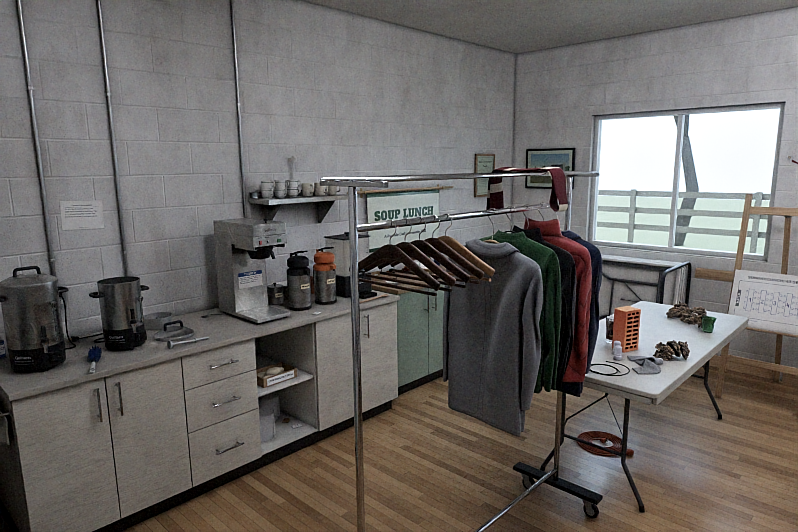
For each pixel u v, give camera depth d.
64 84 2.973
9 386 2.429
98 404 2.586
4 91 2.788
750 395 4.414
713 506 2.998
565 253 2.377
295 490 3.191
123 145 3.224
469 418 4.070
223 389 3.100
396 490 3.179
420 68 4.940
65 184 3.033
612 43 5.264
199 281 3.666
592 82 5.448
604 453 3.551
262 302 3.616
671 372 2.928
